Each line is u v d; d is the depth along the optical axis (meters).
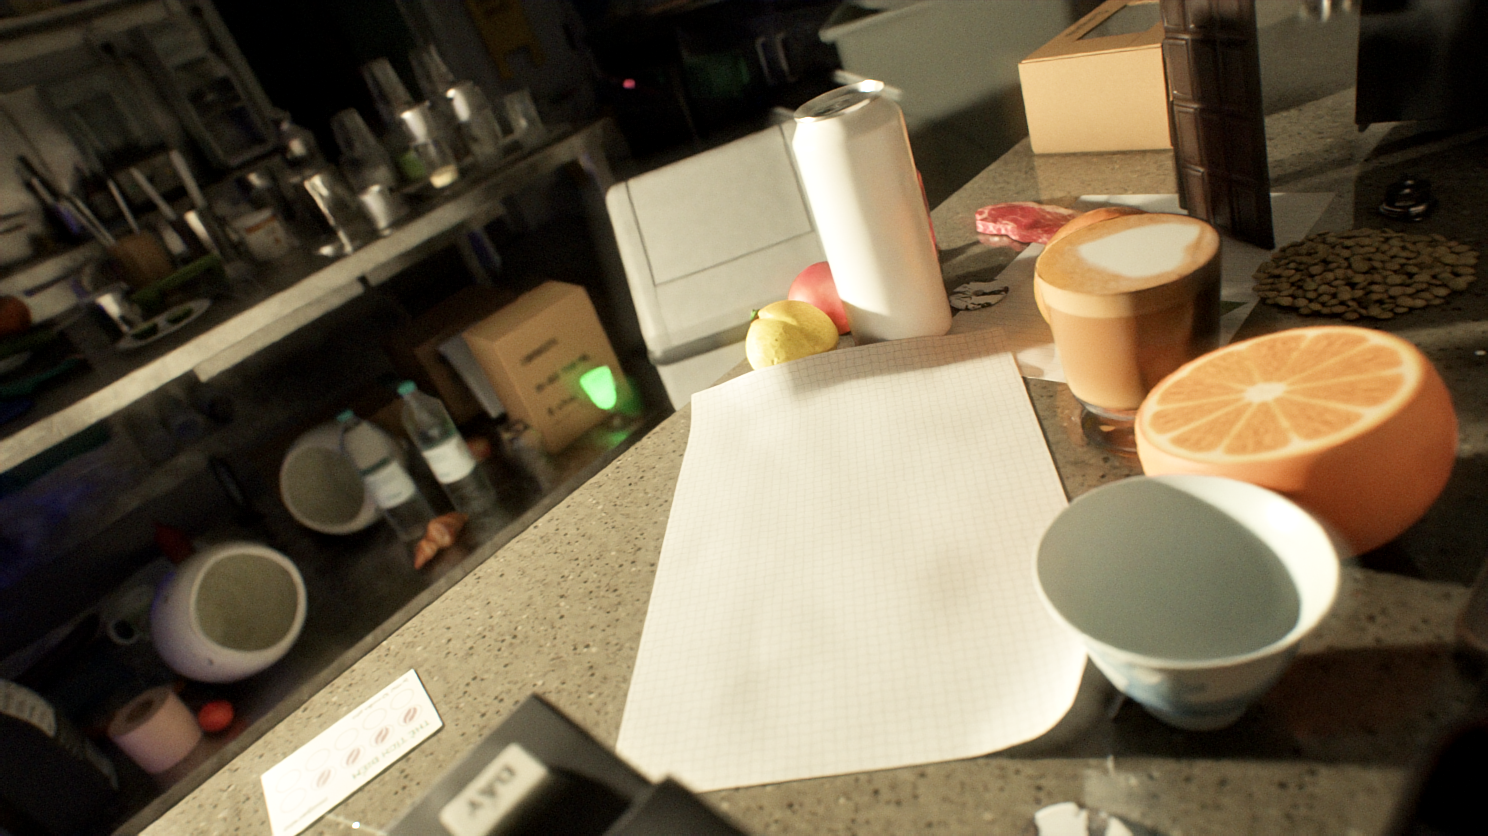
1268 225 0.529
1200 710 0.283
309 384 3.623
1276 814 0.276
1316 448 0.295
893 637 0.384
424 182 1.813
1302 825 0.272
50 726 1.474
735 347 1.386
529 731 0.260
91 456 3.137
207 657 1.562
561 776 0.242
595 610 0.468
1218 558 0.318
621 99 3.639
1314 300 0.478
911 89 1.828
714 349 1.382
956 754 0.328
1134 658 0.264
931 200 1.960
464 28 4.328
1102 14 0.789
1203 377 0.364
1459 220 0.501
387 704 0.461
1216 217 0.567
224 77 3.448
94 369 1.447
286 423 3.531
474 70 4.395
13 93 3.306
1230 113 0.515
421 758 0.421
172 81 3.285
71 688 1.878
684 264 1.382
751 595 0.436
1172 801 0.289
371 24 4.571
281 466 1.955
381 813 0.401
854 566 0.428
